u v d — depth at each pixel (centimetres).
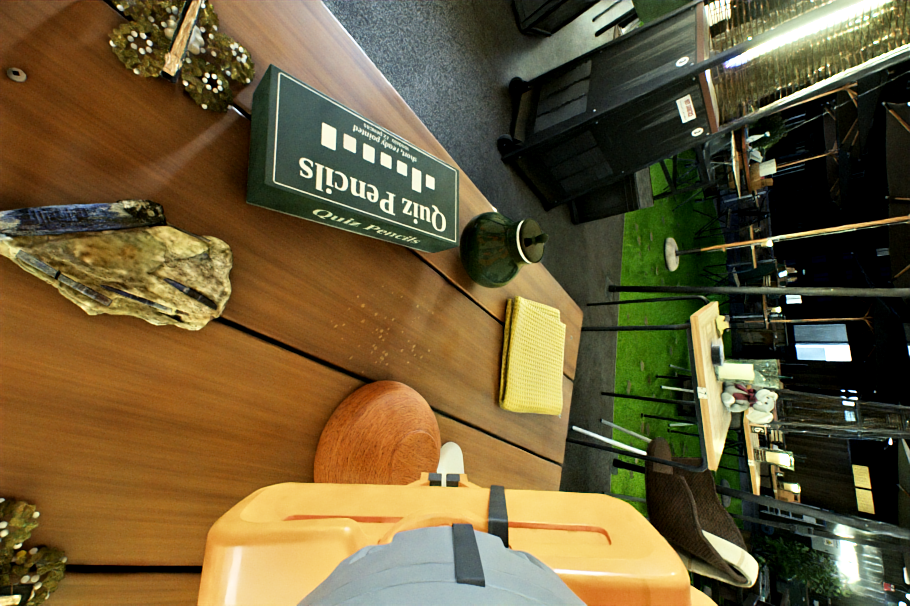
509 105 192.0
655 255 409.7
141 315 19.1
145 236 19.1
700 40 133.6
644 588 11.9
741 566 167.2
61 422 17.4
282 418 24.8
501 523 12.6
